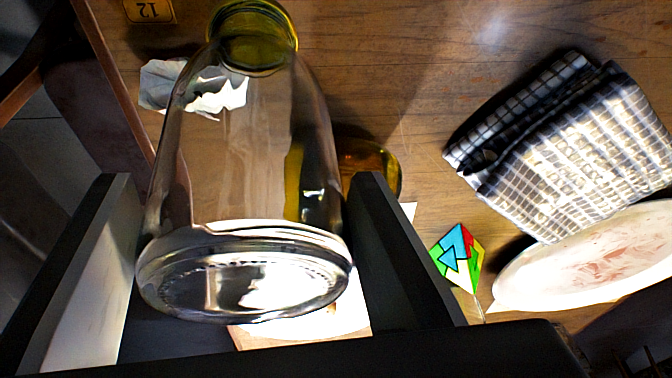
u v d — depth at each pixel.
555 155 0.306
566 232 0.382
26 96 0.560
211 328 2.481
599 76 0.273
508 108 0.319
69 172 1.323
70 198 1.424
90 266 0.071
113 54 0.270
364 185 0.104
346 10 0.261
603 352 3.792
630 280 0.633
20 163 0.525
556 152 0.304
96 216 0.081
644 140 0.296
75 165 1.301
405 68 0.300
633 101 0.269
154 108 0.268
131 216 0.097
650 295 2.707
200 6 0.250
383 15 0.266
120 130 0.660
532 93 0.305
